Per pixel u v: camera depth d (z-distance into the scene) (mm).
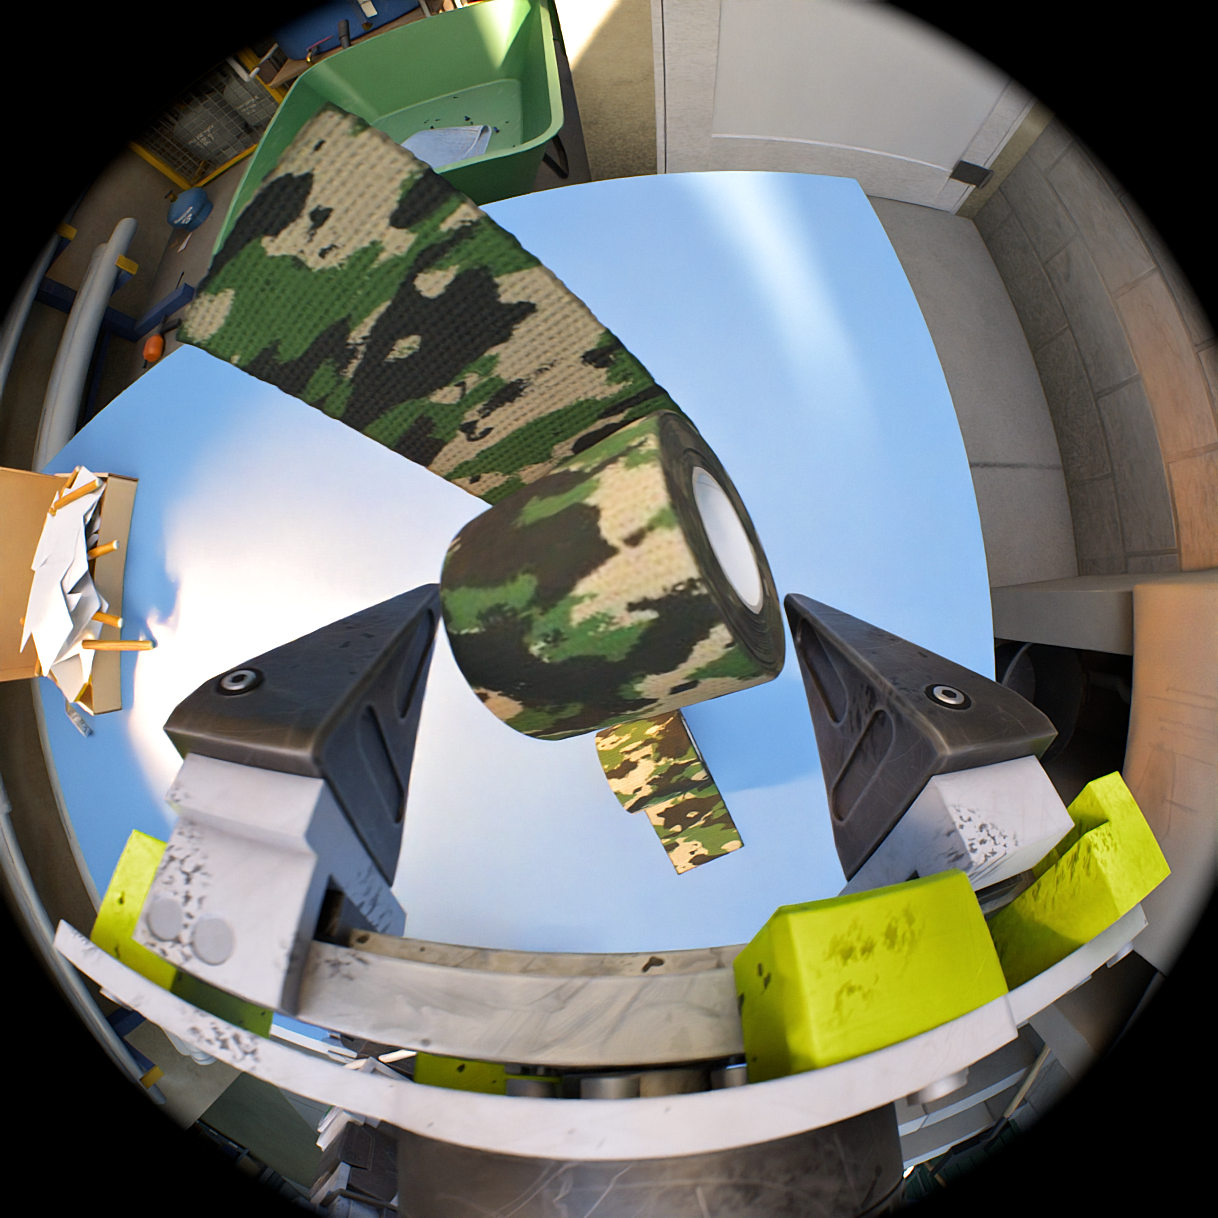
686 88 650
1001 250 875
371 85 609
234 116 951
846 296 302
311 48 628
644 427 80
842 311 303
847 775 77
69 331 744
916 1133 709
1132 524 704
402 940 51
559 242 320
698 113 733
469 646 91
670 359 315
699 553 74
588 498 79
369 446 335
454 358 79
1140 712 401
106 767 383
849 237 299
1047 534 958
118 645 333
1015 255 826
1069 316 723
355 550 338
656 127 787
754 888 318
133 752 373
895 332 299
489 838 334
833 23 375
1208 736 253
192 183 1106
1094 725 881
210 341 60
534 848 331
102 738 381
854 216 297
